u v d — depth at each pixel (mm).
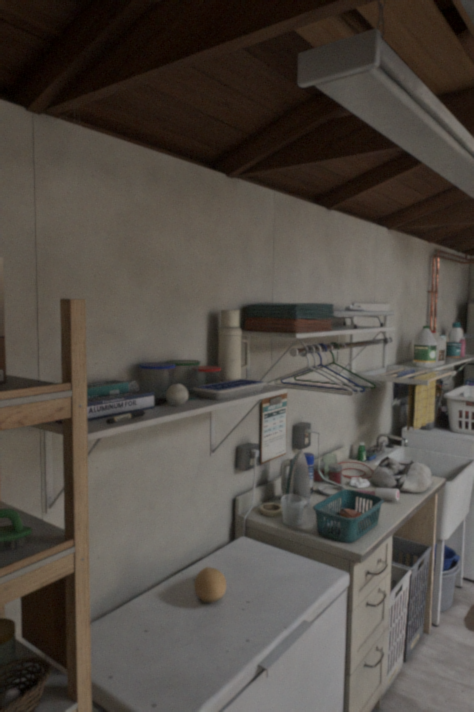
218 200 2087
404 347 3936
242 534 2281
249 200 2253
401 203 3327
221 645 1490
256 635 1537
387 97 849
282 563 1968
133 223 1744
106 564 1749
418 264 4064
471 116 1591
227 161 2106
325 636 1785
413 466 2674
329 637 1812
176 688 1321
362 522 2060
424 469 2667
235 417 2276
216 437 2179
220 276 2129
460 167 1267
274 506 2357
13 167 1399
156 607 1673
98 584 1727
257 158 2028
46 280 1500
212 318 2106
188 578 1852
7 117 1376
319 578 1863
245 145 2048
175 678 1357
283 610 1665
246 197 2234
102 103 1609
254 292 2328
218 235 2102
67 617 1154
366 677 2168
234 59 1559
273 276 2442
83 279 1600
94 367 1655
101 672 1375
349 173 2635
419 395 3056
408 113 918
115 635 1529
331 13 944
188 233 1961
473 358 4452
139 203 1759
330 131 1874
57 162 1503
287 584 1820
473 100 1585
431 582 2881
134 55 1212
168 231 1876
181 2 1116
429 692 2471
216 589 1647
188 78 1593
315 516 2287
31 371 1481
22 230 1431
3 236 1389
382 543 2102
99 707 1336
